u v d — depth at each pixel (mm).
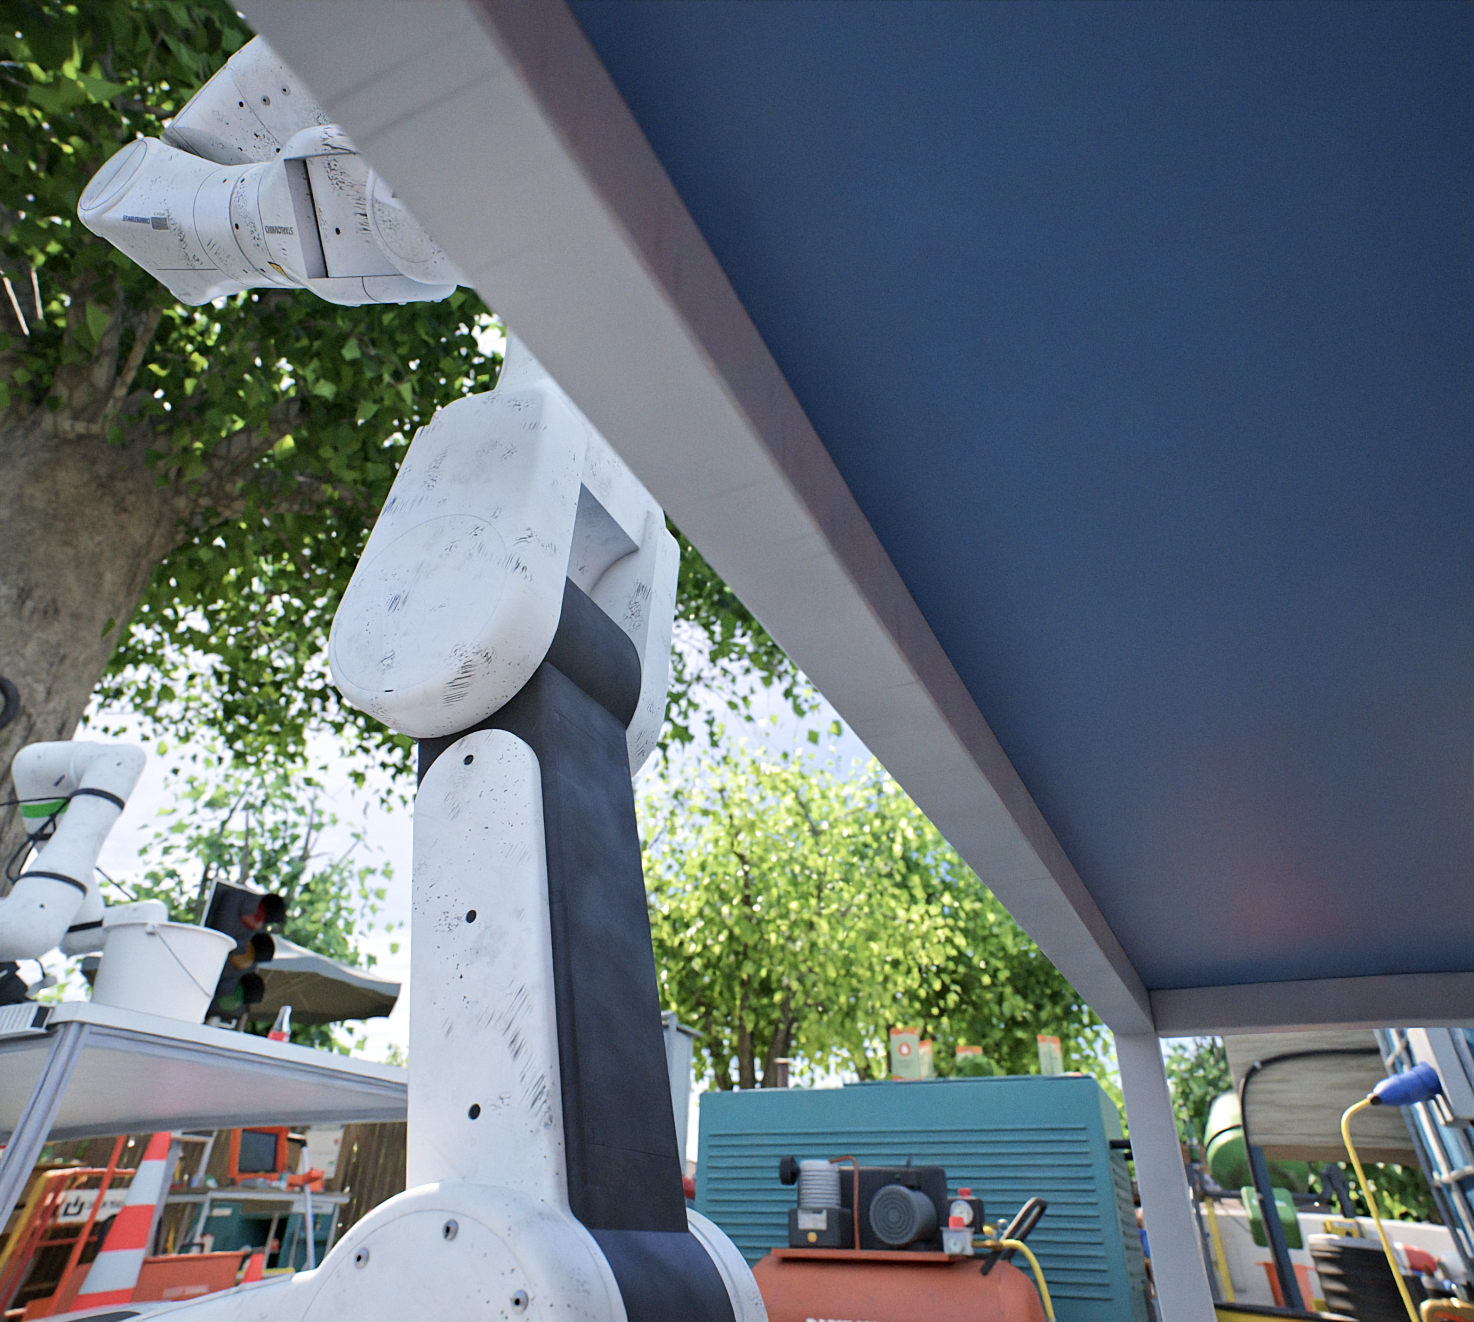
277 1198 7046
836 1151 3373
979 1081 3317
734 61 249
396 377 9990
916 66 249
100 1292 3808
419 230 562
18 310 9046
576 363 275
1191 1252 995
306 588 10525
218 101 755
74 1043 1708
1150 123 261
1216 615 461
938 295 308
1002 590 446
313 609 14123
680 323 263
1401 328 317
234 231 666
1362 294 306
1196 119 260
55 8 7525
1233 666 500
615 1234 464
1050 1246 3016
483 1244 416
